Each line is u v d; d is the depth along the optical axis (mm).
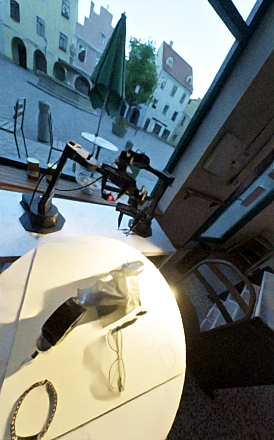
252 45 992
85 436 289
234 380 875
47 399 302
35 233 690
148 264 723
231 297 1554
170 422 351
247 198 1912
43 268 497
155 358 435
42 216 685
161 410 360
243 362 825
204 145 1247
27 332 364
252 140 1290
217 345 923
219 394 1061
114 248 709
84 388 334
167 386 400
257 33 972
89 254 618
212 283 1994
